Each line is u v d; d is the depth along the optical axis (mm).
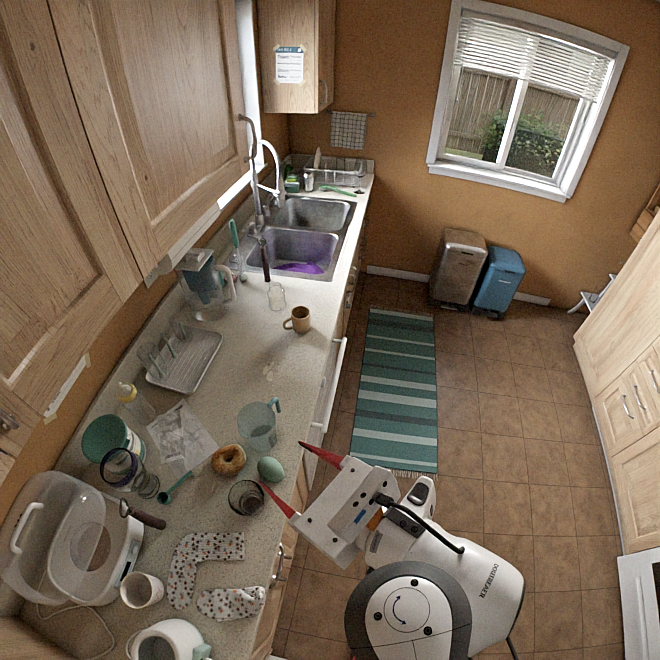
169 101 495
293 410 926
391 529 325
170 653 460
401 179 2139
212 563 638
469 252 2111
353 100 1788
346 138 1933
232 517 716
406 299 2612
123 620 519
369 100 1771
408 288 2706
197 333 1105
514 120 1715
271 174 1855
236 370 1013
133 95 406
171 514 706
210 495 749
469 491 1596
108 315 480
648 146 1441
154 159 508
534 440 1786
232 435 865
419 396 2003
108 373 860
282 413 918
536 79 1443
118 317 875
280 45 1276
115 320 864
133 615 531
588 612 1091
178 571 612
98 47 306
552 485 1585
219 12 534
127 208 474
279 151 1942
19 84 226
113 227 453
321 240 1596
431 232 2406
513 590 234
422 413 1922
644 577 982
